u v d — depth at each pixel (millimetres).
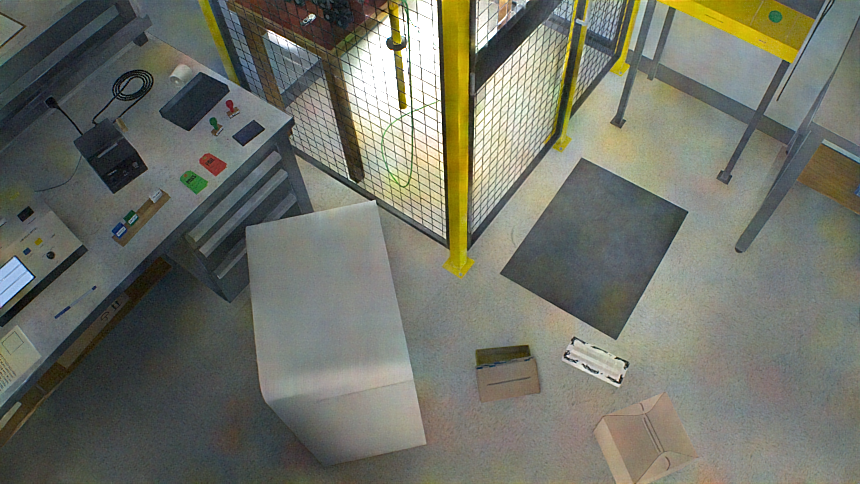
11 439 2384
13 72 1839
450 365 2522
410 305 2654
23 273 1692
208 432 2402
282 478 2314
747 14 2146
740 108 3053
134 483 2304
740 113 3075
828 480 2244
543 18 2051
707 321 2585
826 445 2310
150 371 2528
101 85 2145
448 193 2285
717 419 2382
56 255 1737
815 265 2698
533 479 2297
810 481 2247
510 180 2953
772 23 2119
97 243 1824
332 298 1703
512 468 2319
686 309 2614
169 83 2136
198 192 1904
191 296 2693
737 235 2782
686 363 2499
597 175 2951
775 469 2277
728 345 2530
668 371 2485
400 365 1624
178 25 2386
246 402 2460
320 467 2333
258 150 1983
